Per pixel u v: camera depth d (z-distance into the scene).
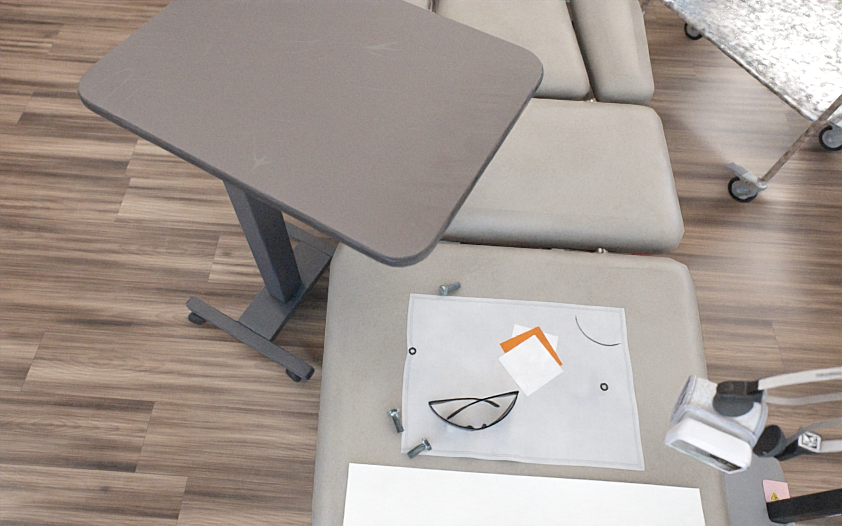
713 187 1.902
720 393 0.607
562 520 0.849
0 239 1.749
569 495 0.866
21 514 1.372
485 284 1.045
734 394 0.598
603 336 0.997
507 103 0.760
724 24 1.736
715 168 1.942
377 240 0.651
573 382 0.955
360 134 0.729
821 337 1.641
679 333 1.006
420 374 0.957
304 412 1.506
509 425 0.911
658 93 2.113
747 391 0.592
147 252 1.737
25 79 2.087
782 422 1.518
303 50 0.804
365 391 0.943
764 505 1.265
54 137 1.954
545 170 1.178
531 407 0.932
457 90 0.770
